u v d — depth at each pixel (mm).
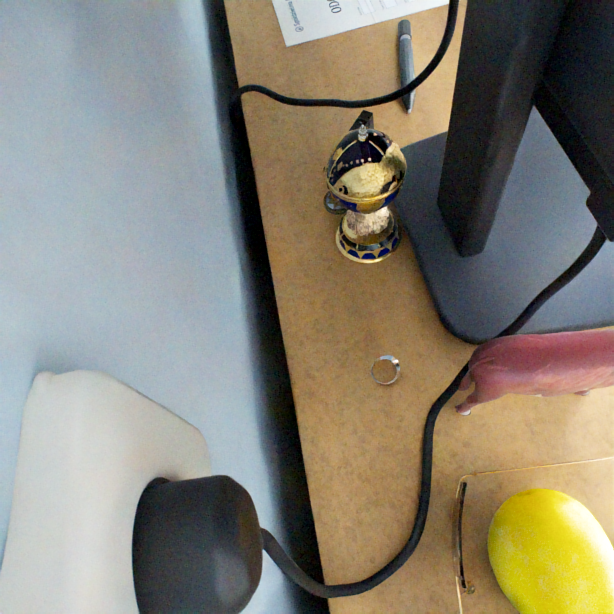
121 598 101
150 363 180
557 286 256
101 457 106
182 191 287
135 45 261
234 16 552
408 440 318
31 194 128
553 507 241
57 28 170
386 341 351
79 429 102
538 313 332
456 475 305
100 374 115
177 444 150
